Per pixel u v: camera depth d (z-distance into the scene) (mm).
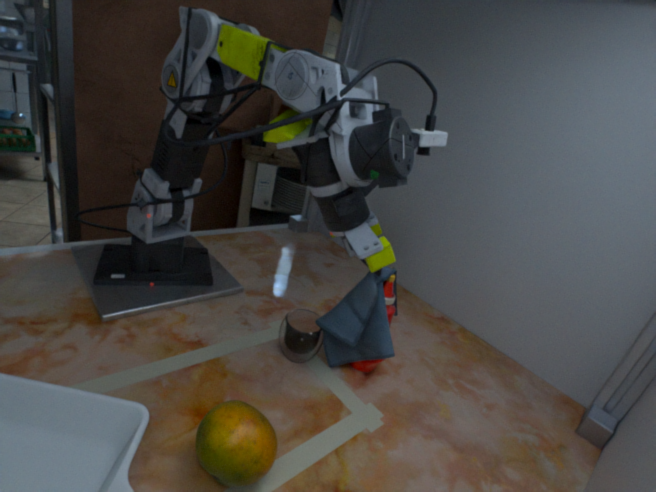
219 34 405
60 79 1145
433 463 424
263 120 1689
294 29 1584
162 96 1366
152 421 390
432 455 434
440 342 655
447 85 686
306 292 704
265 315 608
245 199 1519
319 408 459
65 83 1158
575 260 567
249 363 501
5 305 488
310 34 1644
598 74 516
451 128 691
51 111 5047
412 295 794
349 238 403
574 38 531
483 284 682
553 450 482
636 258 510
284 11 1519
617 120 507
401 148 342
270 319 601
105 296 538
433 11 687
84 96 1208
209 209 1716
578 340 576
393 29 756
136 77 1282
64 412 344
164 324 531
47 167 1729
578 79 534
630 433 401
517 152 610
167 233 603
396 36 753
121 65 1237
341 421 449
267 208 1522
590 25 514
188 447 373
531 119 588
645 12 469
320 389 489
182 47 429
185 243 744
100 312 506
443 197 721
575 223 561
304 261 822
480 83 640
